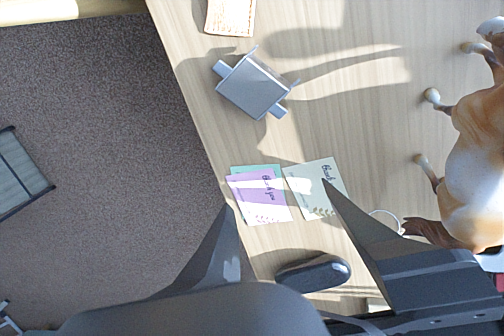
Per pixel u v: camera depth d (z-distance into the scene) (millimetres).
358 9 260
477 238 217
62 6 323
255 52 292
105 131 1234
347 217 143
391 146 317
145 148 1244
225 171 366
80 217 1515
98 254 1639
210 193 1306
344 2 259
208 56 301
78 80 1139
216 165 364
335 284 392
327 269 381
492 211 200
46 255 1719
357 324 101
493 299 93
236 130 336
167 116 1154
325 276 388
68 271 1762
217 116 332
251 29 279
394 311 106
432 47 266
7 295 2010
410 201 346
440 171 322
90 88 1147
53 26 1051
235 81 280
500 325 105
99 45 1058
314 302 459
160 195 1358
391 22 261
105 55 1073
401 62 276
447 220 223
